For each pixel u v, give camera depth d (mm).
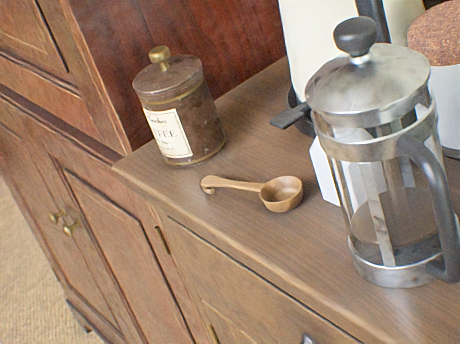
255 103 973
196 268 958
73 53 978
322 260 705
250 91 1002
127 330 1683
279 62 1044
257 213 790
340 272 686
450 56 693
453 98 717
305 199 785
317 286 680
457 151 754
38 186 1627
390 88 561
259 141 899
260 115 946
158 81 853
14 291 2375
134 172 925
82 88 1025
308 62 827
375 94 561
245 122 943
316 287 680
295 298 768
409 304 632
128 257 1336
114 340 1884
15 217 2722
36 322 2224
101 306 1795
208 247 880
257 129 922
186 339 1322
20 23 1101
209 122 883
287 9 817
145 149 962
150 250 1204
